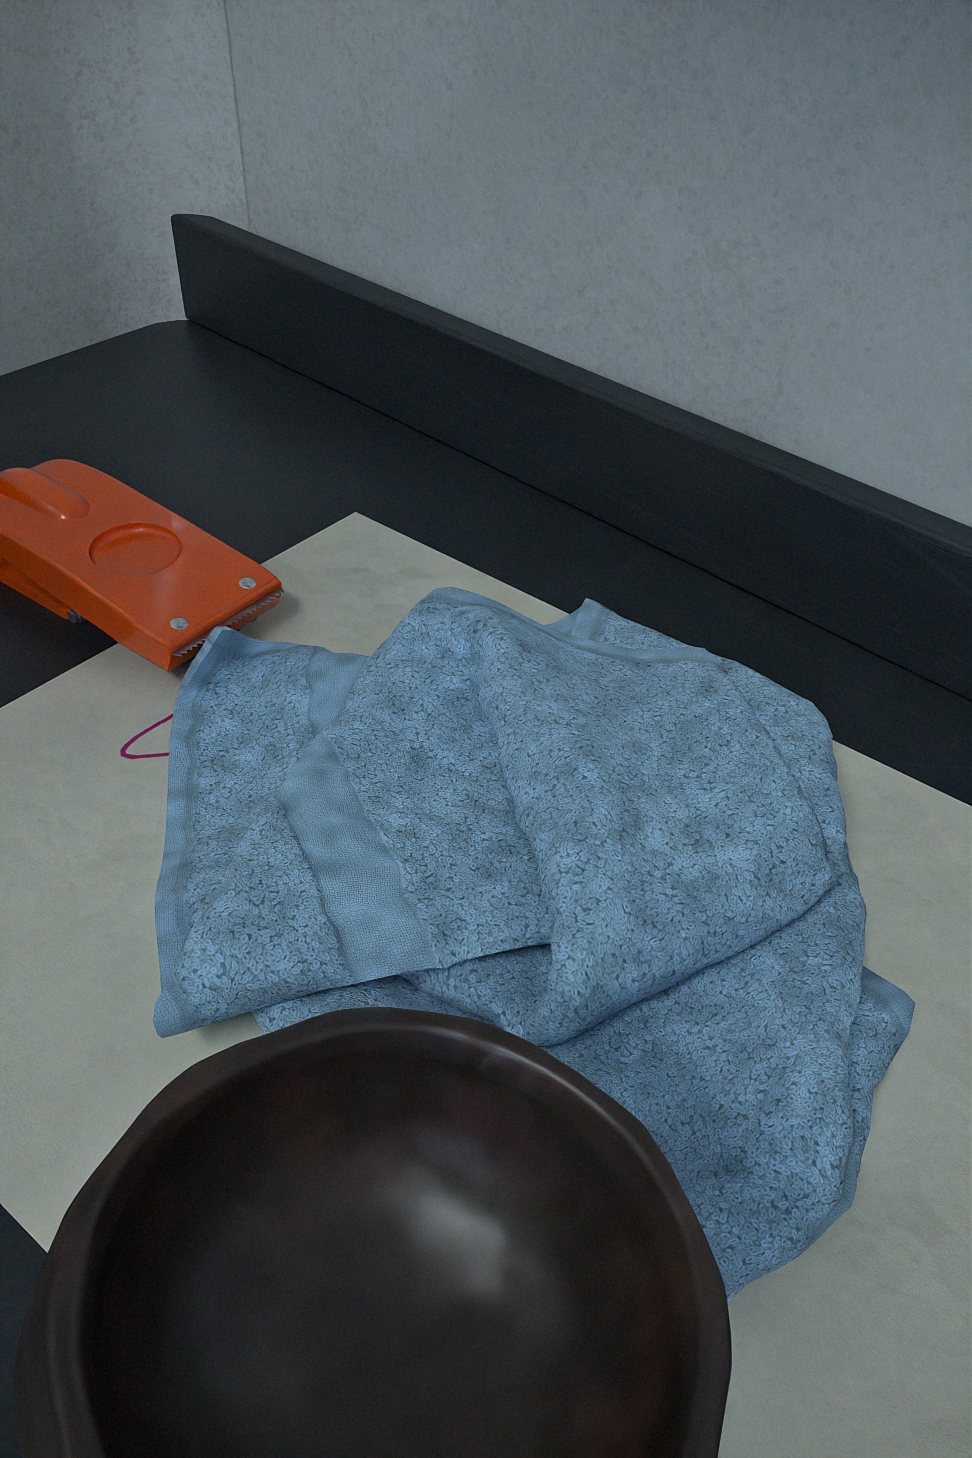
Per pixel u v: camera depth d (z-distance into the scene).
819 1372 0.293
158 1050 0.359
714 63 0.451
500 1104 0.148
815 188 0.445
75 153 0.664
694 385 0.523
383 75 0.567
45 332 0.699
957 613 0.463
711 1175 0.311
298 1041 0.142
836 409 0.481
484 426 0.600
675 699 0.415
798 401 0.491
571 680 0.419
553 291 0.554
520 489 0.597
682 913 0.347
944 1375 0.293
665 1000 0.361
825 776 0.398
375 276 0.633
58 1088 0.350
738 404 0.512
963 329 0.431
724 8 0.439
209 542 0.505
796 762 0.402
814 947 0.357
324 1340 0.141
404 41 0.549
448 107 0.548
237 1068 0.138
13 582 0.530
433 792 0.391
